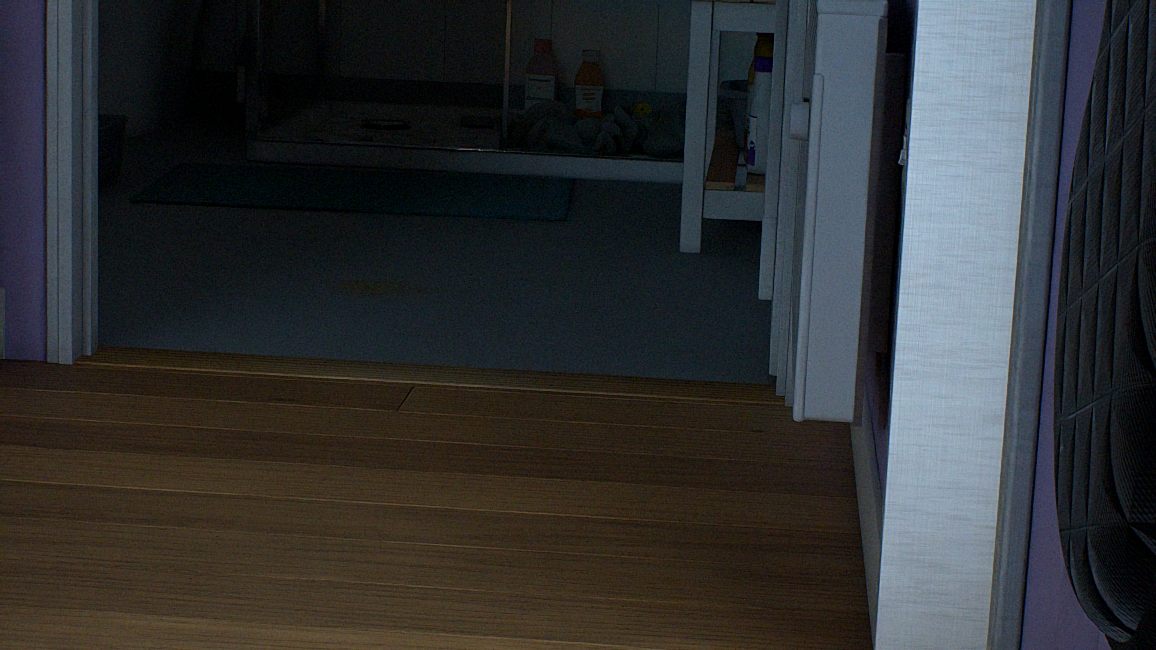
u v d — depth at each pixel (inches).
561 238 169.73
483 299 147.30
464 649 85.48
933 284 80.64
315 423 116.08
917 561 82.54
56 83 123.23
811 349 91.02
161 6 210.80
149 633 85.79
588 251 165.05
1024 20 78.70
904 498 82.15
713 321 143.50
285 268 154.68
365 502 103.22
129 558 94.27
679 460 111.99
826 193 89.83
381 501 103.39
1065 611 38.22
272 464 108.50
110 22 207.89
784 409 122.63
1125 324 16.96
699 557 97.30
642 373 129.27
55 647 83.96
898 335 81.08
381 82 229.56
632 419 119.34
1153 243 16.24
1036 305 42.57
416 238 167.44
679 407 122.19
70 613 87.54
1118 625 18.25
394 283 151.18
